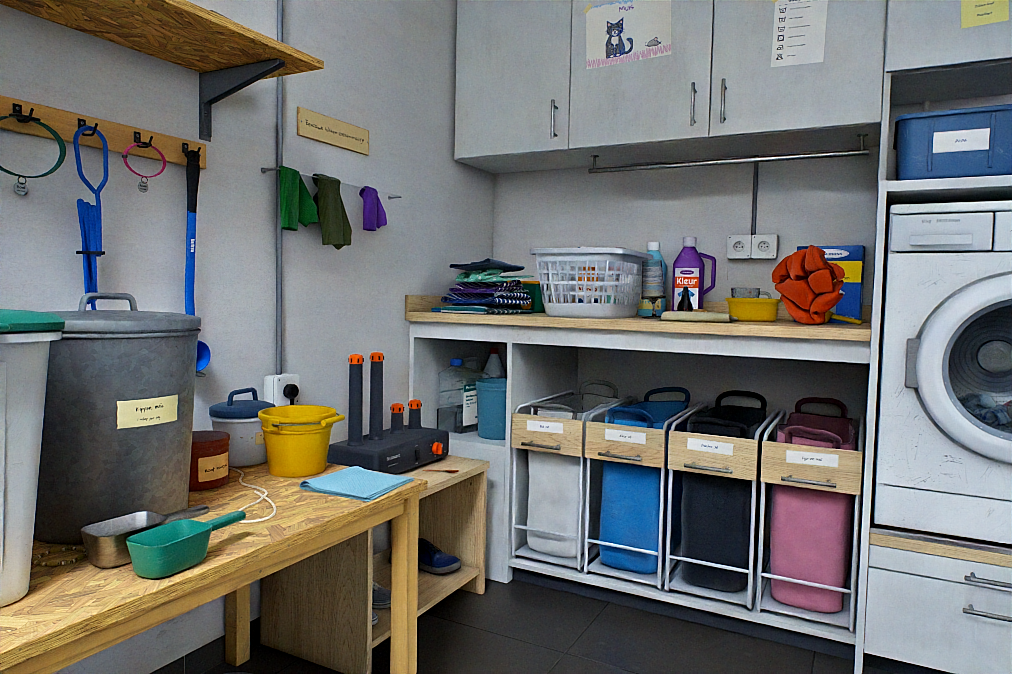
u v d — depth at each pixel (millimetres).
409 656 1534
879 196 1731
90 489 1105
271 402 1876
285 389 1878
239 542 1139
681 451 2027
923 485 1739
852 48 2009
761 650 1920
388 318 2362
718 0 2178
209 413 1631
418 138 2470
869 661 1841
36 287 1360
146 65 1543
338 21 2081
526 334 2252
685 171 2597
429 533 2320
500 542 2328
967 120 1672
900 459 1760
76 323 1070
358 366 1969
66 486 1099
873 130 2077
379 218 2207
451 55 2636
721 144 2310
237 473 1562
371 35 2218
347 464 1955
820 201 2385
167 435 1179
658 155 2511
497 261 2352
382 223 2210
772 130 2119
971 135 1670
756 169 2462
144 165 1549
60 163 1341
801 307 1998
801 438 1933
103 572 1008
